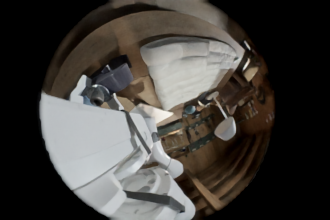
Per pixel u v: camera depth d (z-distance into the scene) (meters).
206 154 1.665
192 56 0.120
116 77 0.069
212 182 0.665
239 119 1.368
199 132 2.037
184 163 1.668
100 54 0.073
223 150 1.554
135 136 0.093
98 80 0.064
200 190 0.466
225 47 0.087
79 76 0.078
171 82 0.176
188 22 0.054
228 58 0.126
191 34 0.081
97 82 0.062
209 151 1.687
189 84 0.209
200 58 0.123
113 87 0.079
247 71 0.164
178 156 1.705
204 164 1.522
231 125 0.273
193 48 0.097
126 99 0.214
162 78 0.149
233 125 0.273
